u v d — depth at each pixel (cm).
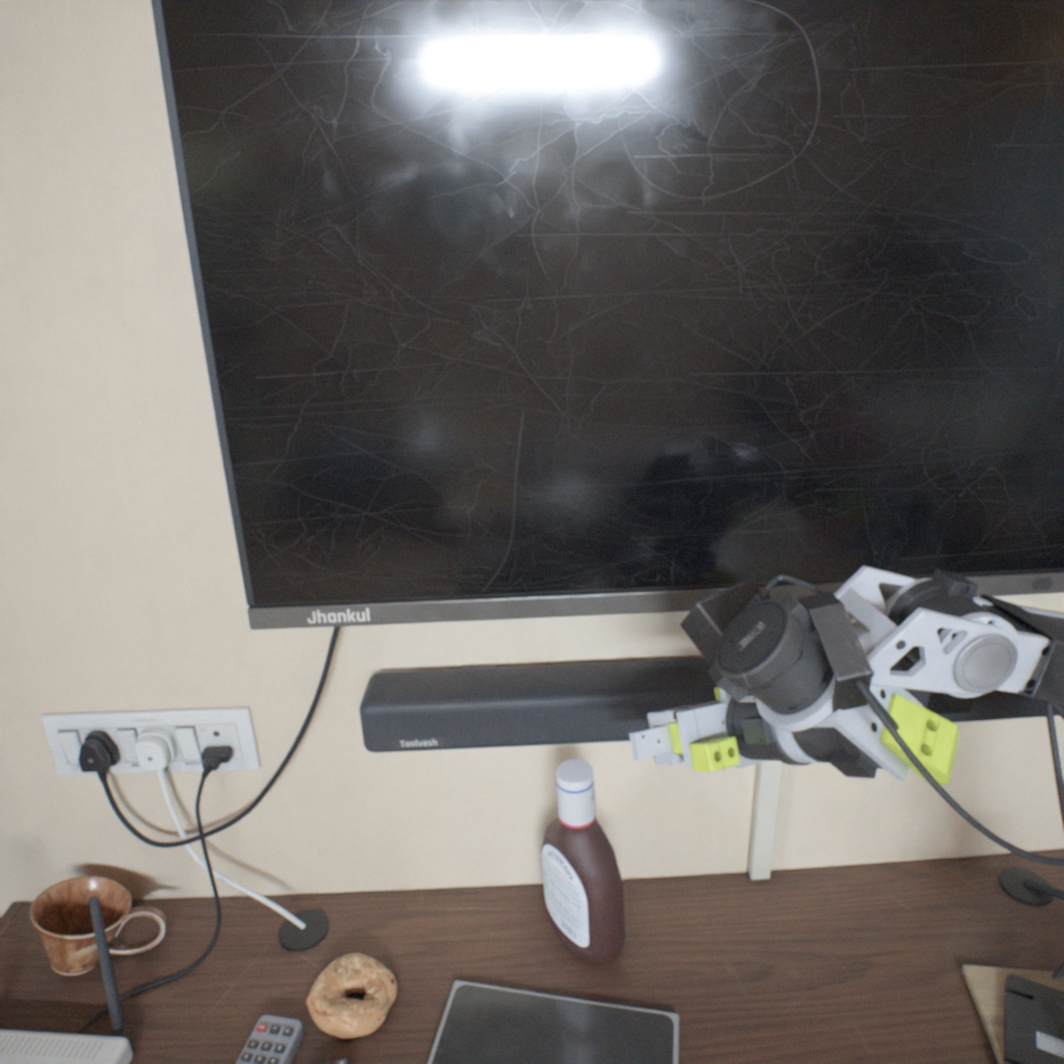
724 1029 74.2
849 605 49.8
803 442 66.2
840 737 47.7
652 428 65.3
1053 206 60.2
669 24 55.2
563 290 61.3
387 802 89.2
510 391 63.9
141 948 84.7
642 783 89.5
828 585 70.8
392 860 92.1
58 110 64.1
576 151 57.9
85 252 68.1
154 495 75.9
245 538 67.4
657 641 83.3
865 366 64.1
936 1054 70.4
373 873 92.7
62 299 69.4
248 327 61.4
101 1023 76.3
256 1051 71.4
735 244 60.5
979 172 59.2
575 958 83.0
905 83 56.9
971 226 60.6
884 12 55.3
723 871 94.4
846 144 58.3
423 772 88.0
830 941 83.7
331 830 90.3
